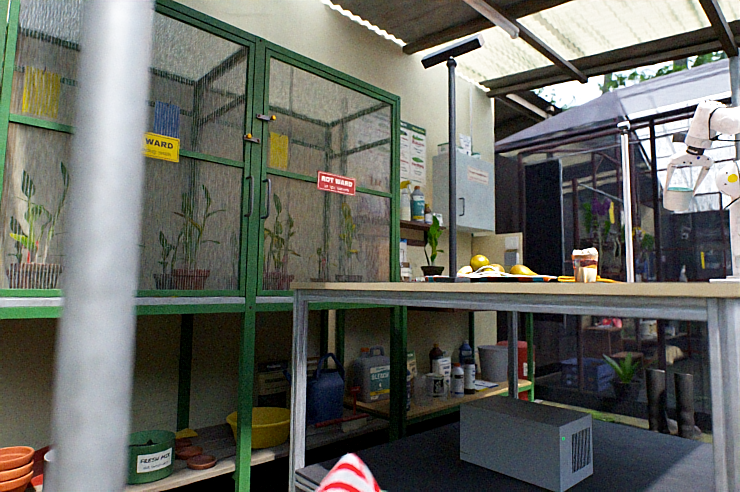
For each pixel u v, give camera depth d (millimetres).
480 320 3558
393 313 2089
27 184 1263
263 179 1654
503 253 3250
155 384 1895
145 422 1859
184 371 1921
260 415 1922
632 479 1431
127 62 340
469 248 3421
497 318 3721
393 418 2042
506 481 1412
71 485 304
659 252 2925
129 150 337
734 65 2613
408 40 3064
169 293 1404
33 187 1270
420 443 1752
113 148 330
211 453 1657
